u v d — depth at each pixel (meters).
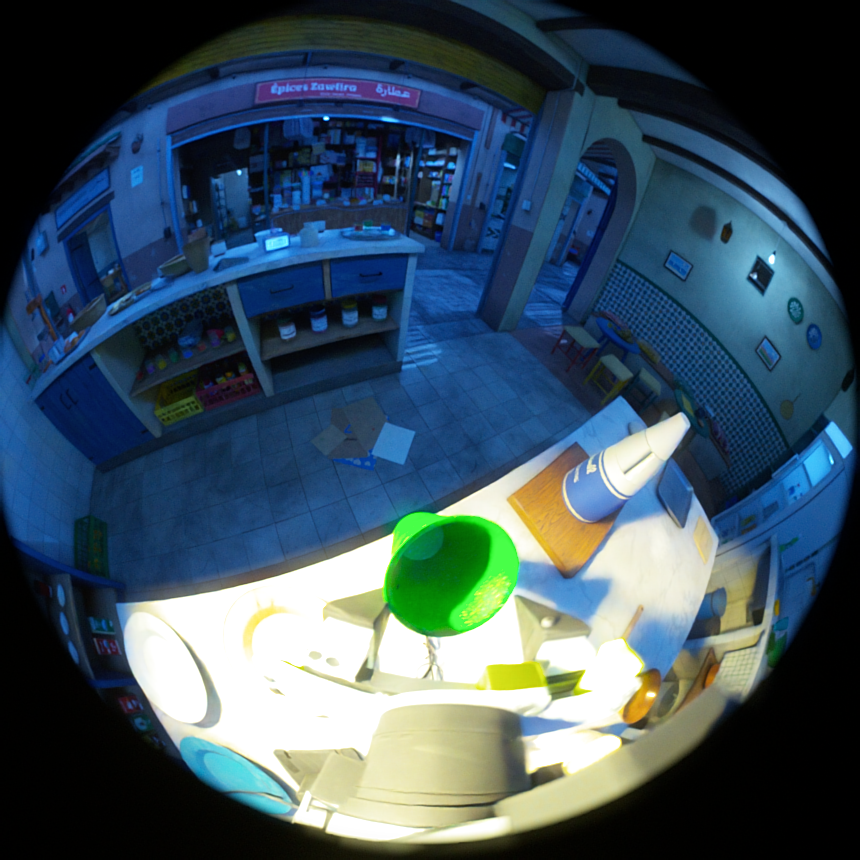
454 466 1.349
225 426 1.242
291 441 1.278
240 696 0.105
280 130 1.886
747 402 1.148
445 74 1.180
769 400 0.824
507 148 2.690
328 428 1.371
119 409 0.649
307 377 1.442
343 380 1.548
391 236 1.114
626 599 0.262
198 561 0.729
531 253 1.721
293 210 2.555
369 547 0.304
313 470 1.197
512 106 1.897
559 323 2.913
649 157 0.902
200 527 0.840
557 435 1.611
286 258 0.783
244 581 0.758
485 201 3.766
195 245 0.575
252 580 0.774
